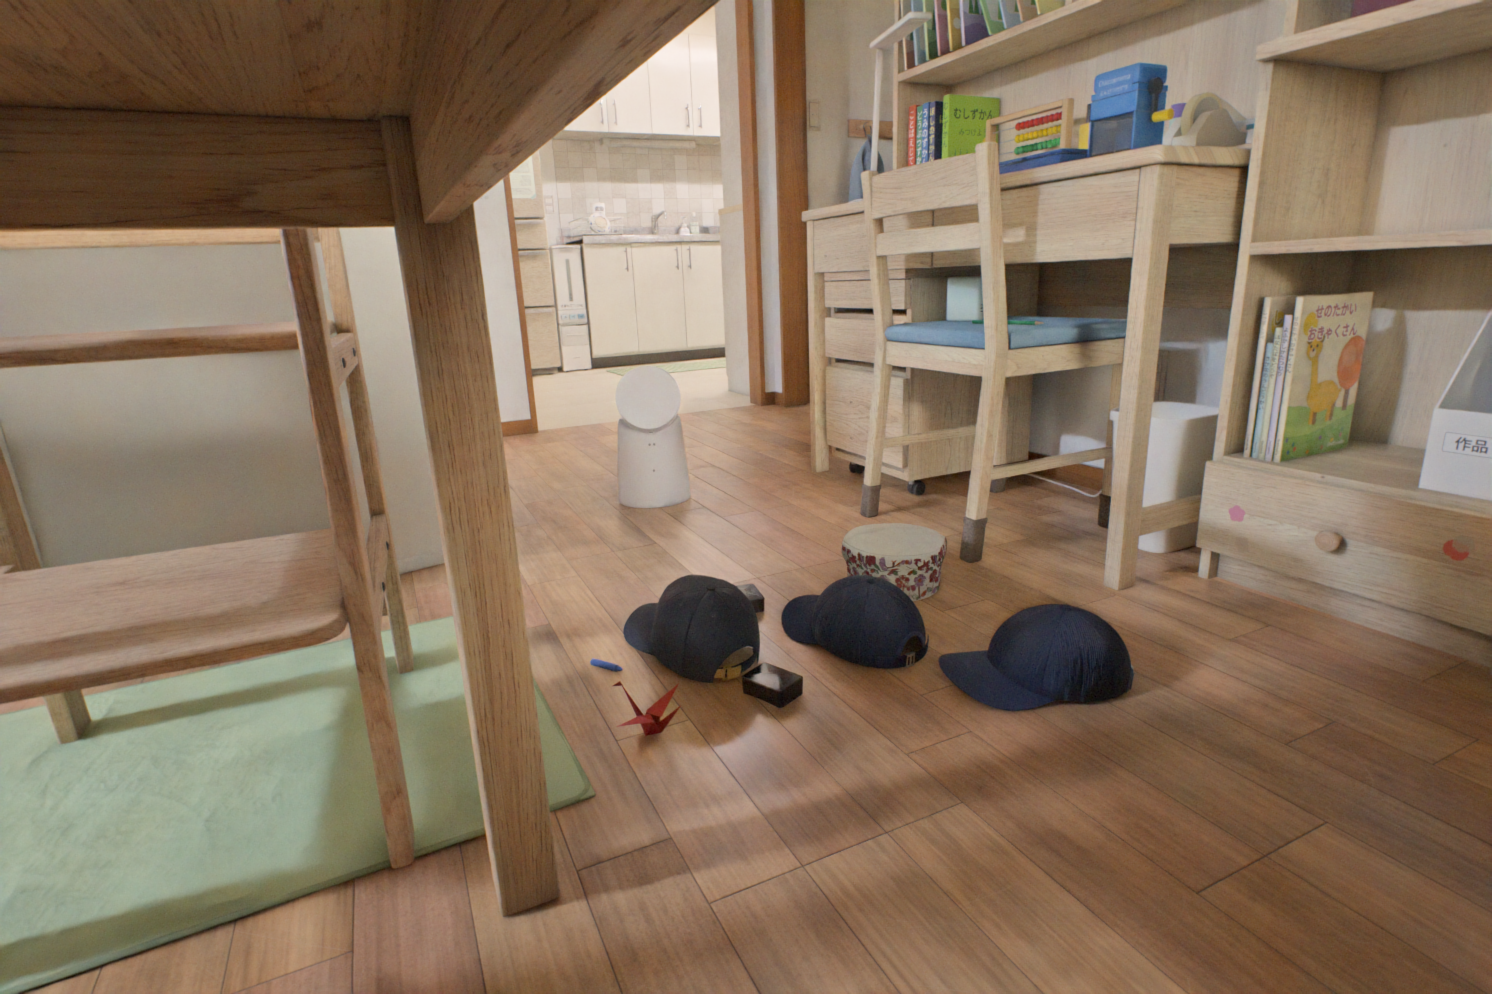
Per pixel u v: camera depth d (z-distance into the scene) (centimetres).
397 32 38.0
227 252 138.5
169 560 91.8
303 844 84.9
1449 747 93.9
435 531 171.5
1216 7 158.5
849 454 225.0
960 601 141.0
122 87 45.5
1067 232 140.7
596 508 209.3
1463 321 130.4
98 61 40.5
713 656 114.8
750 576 157.0
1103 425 201.6
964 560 159.9
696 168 605.6
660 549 175.1
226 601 78.5
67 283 125.7
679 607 117.0
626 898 76.3
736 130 363.5
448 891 78.2
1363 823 82.0
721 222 393.1
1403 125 133.7
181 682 122.3
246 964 70.6
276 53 40.4
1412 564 113.9
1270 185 128.6
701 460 259.5
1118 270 184.9
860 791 90.6
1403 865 76.2
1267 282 133.9
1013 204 151.1
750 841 83.3
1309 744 95.6
